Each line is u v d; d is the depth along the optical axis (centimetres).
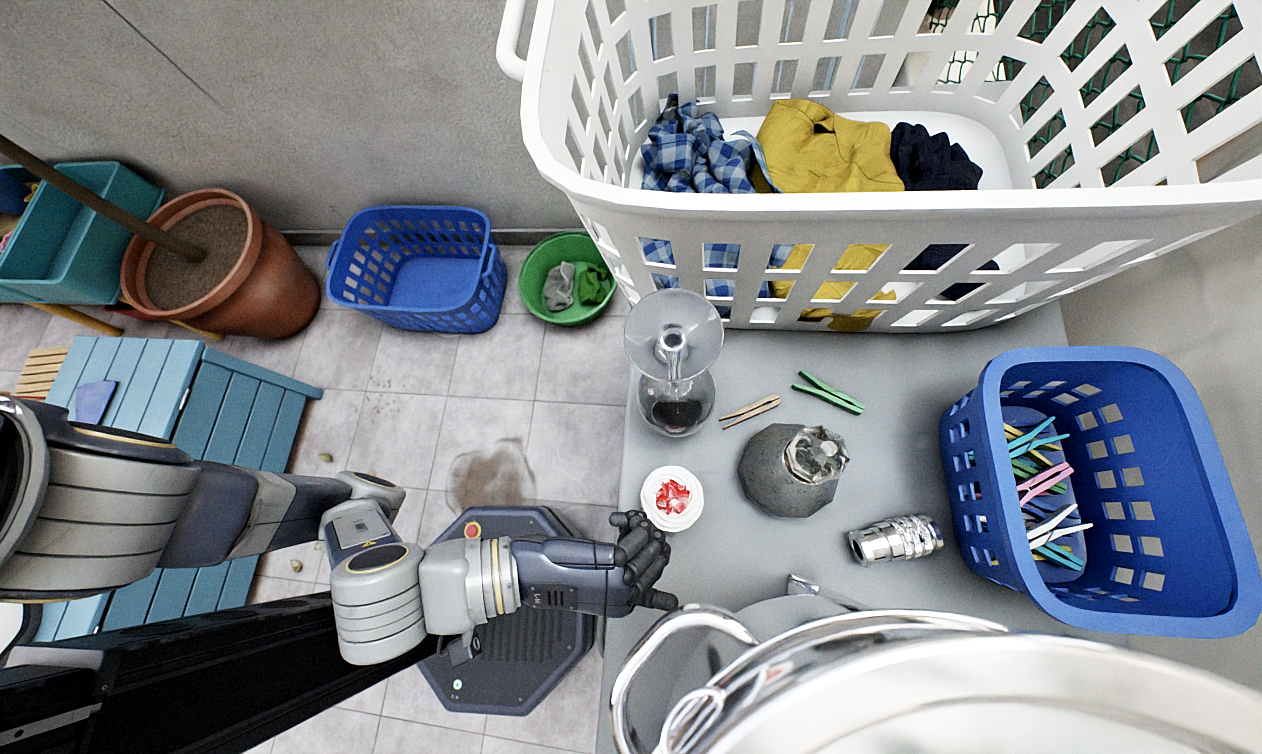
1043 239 30.1
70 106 130.9
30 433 25.8
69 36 109.6
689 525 45.1
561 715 127.0
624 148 126.7
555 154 36.0
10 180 151.3
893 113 59.1
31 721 38.2
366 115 124.1
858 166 52.0
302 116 126.5
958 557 43.8
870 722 12.2
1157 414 36.7
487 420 156.4
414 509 150.7
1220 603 31.7
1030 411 46.3
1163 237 29.6
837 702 12.4
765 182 55.0
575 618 110.8
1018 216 26.5
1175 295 46.1
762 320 50.6
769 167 54.8
